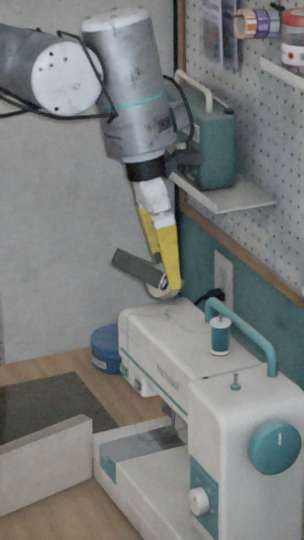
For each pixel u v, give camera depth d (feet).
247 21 6.807
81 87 6.268
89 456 7.132
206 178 7.369
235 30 6.930
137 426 7.121
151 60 6.358
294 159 7.042
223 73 7.644
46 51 6.199
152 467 6.764
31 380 8.165
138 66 6.319
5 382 8.159
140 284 8.804
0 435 7.602
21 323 8.577
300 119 6.913
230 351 6.305
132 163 6.533
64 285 8.596
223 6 7.383
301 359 7.533
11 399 7.963
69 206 8.414
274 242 7.410
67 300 8.643
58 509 6.951
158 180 6.534
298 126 6.944
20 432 7.627
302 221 7.075
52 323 8.661
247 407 5.872
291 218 7.182
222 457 5.860
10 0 7.808
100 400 7.946
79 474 7.134
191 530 6.279
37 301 8.564
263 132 7.313
